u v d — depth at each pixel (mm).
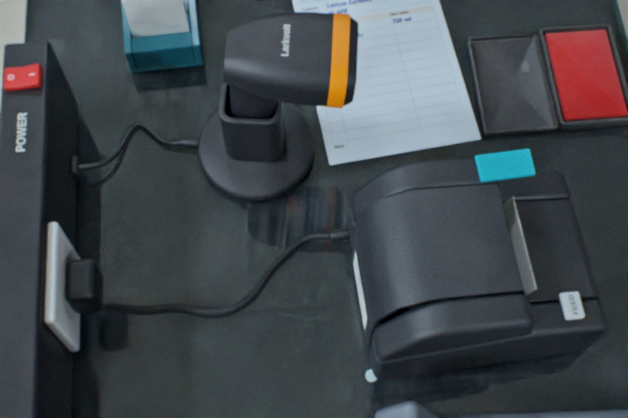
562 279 741
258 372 791
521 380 793
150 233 842
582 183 873
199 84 909
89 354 794
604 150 889
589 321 730
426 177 721
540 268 741
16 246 708
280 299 819
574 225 766
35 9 942
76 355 793
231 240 841
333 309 816
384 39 923
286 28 706
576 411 740
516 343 726
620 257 843
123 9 889
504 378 794
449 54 917
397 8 939
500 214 716
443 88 900
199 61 898
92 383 784
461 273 690
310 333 806
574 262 750
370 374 790
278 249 838
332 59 698
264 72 696
